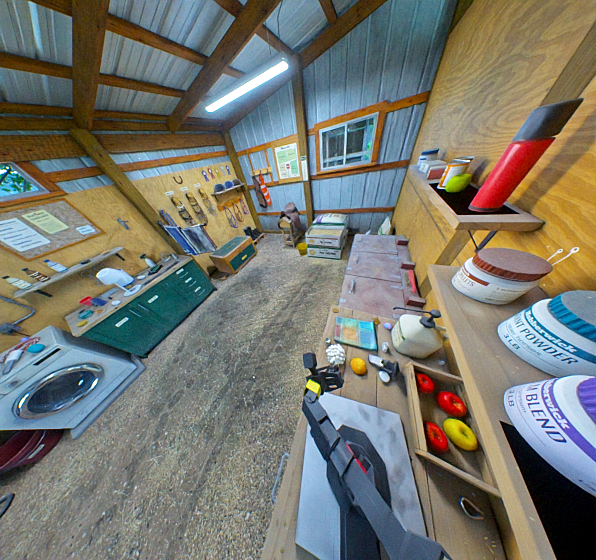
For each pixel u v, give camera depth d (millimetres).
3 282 1327
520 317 291
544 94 465
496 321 349
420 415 506
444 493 440
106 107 1622
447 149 1040
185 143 2401
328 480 482
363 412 591
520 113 535
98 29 866
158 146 2111
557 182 394
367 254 1569
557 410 188
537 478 198
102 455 1294
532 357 274
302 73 2016
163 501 1042
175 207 2430
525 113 516
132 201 1930
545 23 500
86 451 1336
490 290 361
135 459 1234
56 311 1590
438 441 474
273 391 1411
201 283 2465
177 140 2300
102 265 1828
